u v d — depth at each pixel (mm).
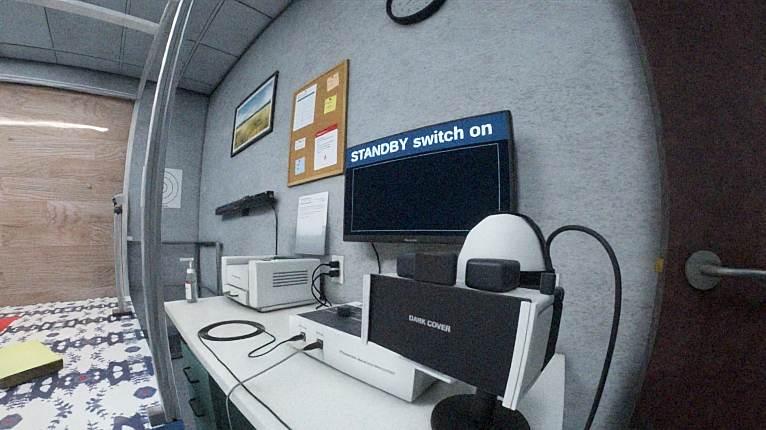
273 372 486
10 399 184
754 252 159
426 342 213
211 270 2308
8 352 257
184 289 2545
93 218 738
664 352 268
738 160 163
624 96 380
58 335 406
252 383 437
